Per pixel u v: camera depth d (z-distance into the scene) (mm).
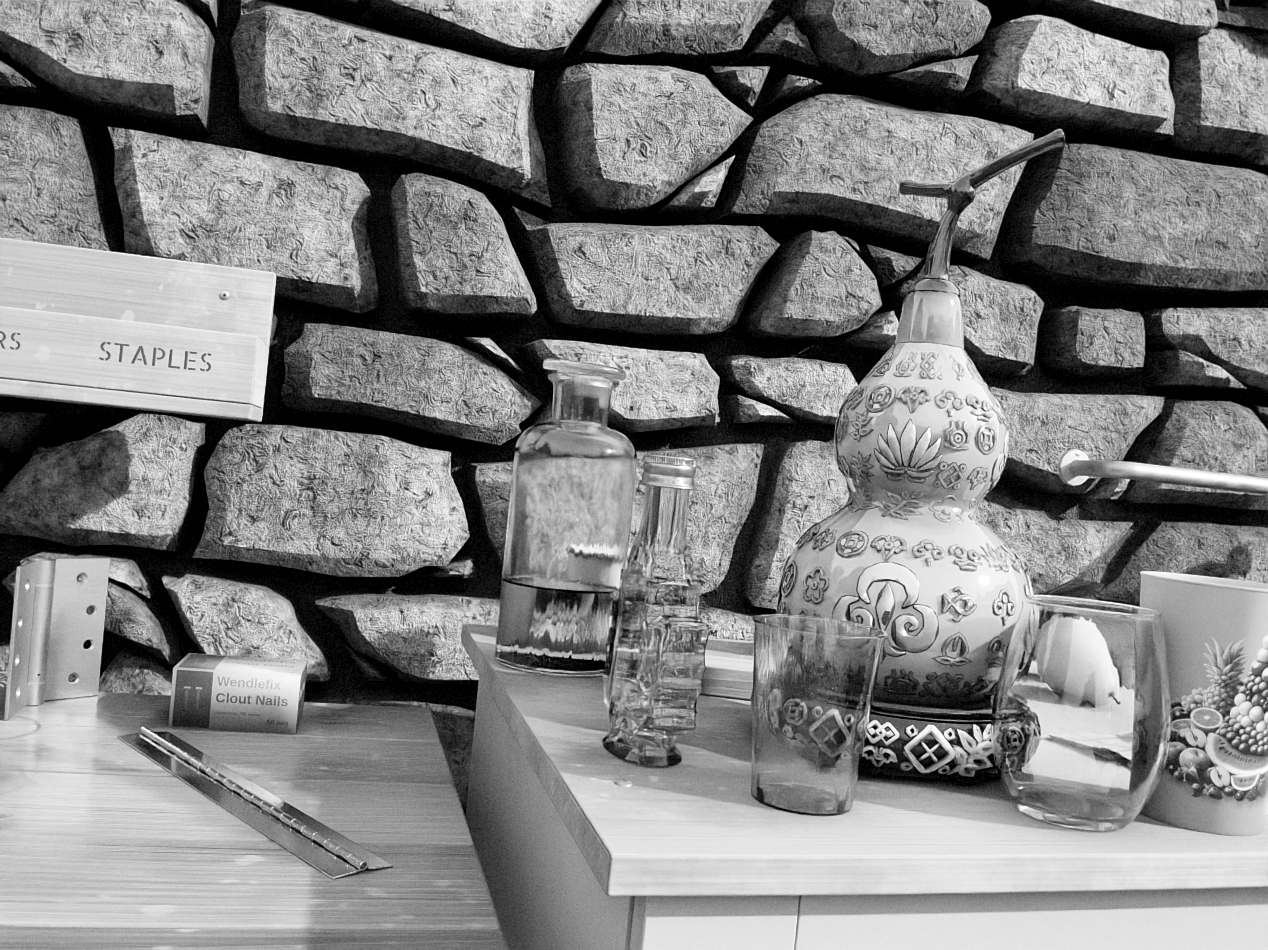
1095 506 1304
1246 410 1312
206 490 1075
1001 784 605
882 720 583
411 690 1112
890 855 469
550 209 1127
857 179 1154
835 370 1165
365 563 1035
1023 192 1286
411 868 603
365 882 577
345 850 602
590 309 1099
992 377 1281
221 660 876
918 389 619
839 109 1158
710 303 1127
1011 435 1216
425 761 815
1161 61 1242
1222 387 1303
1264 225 1281
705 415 1109
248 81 1031
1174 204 1253
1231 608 537
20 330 798
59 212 978
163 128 1046
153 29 973
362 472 1033
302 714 909
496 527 1078
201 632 1000
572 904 573
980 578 596
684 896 461
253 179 1023
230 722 841
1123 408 1243
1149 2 1227
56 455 990
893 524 616
